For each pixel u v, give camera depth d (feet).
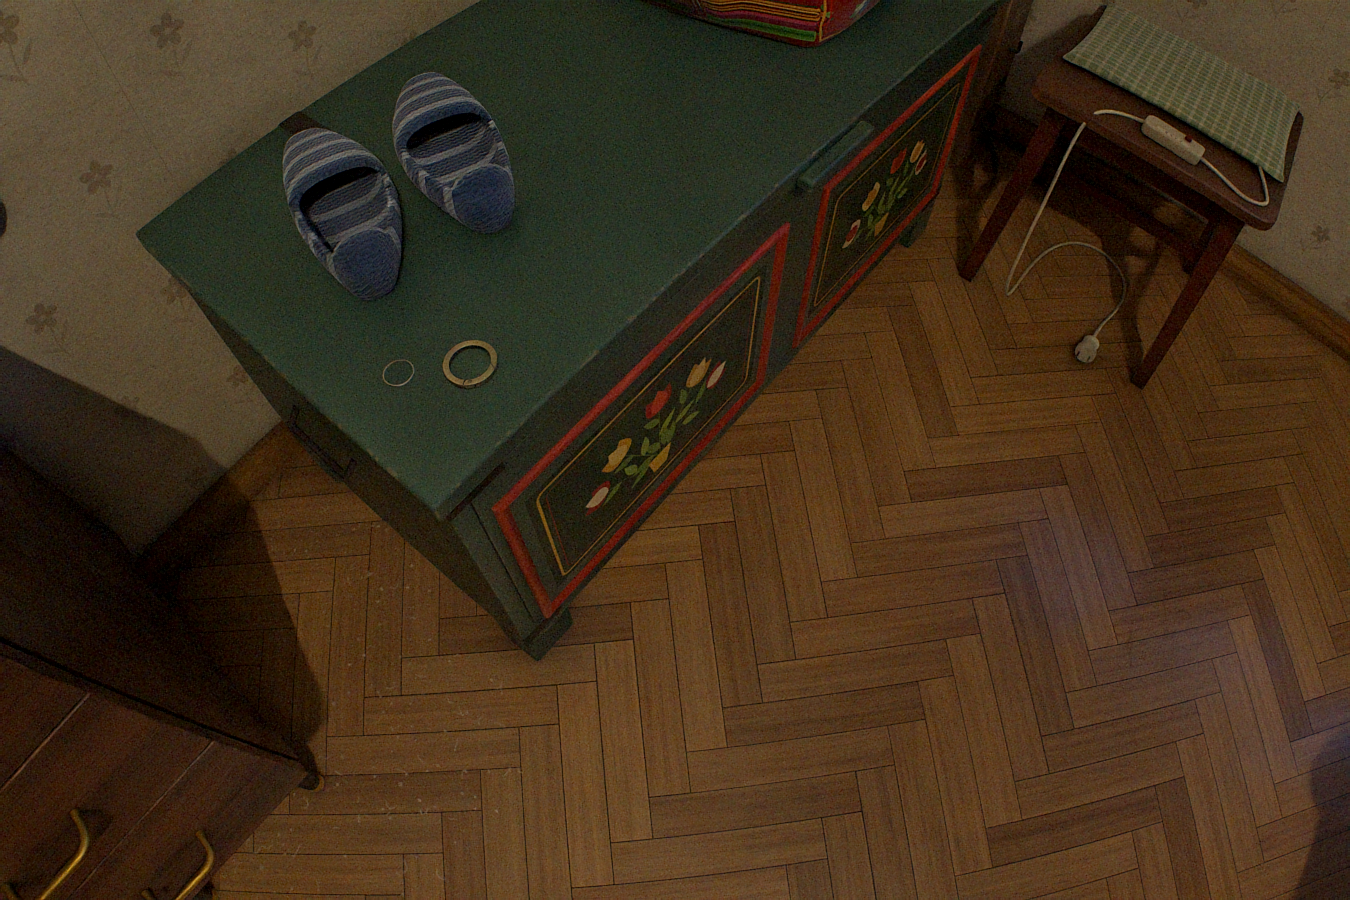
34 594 1.540
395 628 3.285
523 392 1.907
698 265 2.146
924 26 2.738
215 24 2.149
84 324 2.376
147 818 1.806
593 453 2.445
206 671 2.428
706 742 3.070
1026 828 2.871
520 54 2.606
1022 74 4.425
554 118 2.417
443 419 1.870
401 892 2.758
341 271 1.924
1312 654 3.168
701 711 3.131
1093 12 3.803
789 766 3.021
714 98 2.468
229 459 3.367
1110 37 3.278
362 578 3.393
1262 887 2.666
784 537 3.500
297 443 3.635
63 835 1.533
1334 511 3.543
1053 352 4.010
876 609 3.337
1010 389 3.890
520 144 2.355
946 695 3.151
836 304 3.759
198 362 2.923
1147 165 3.111
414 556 3.447
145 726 1.628
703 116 2.420
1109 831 2.843
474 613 3.324
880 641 3.269
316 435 2.741
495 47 2.633
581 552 2.870
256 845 2.813
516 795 2.960
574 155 2.326
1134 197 4.452
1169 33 3.365
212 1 2.088
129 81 2.025
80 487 2.709
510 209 2.105
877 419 3.797
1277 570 3.388
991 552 3.461
